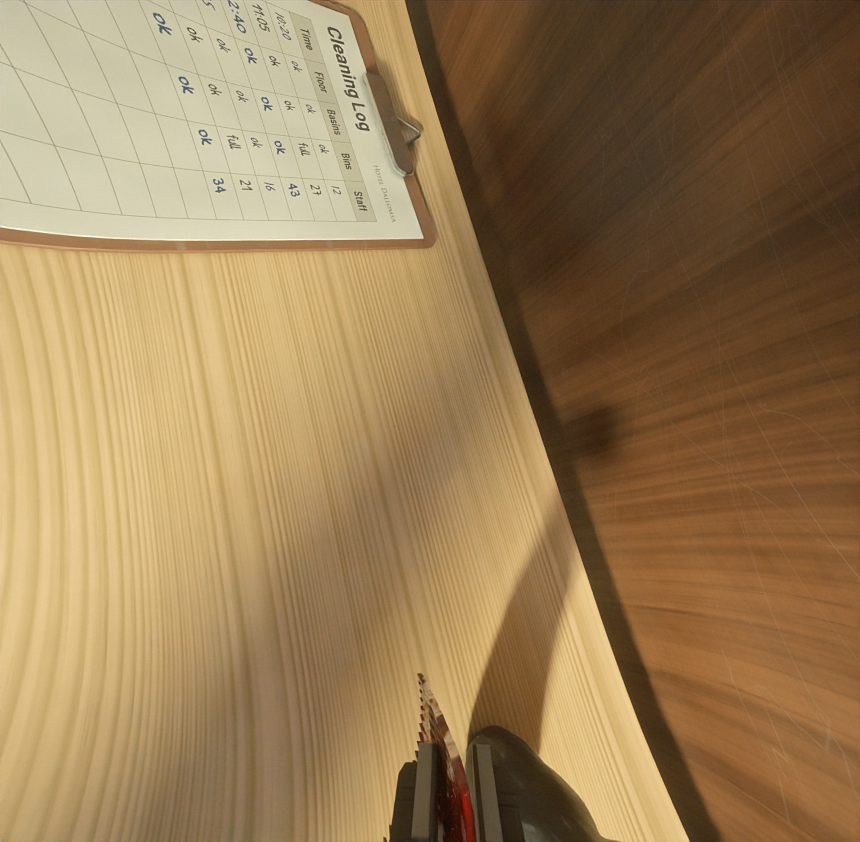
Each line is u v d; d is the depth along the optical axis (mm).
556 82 382
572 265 389
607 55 344
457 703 285
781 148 266
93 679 224
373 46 434
